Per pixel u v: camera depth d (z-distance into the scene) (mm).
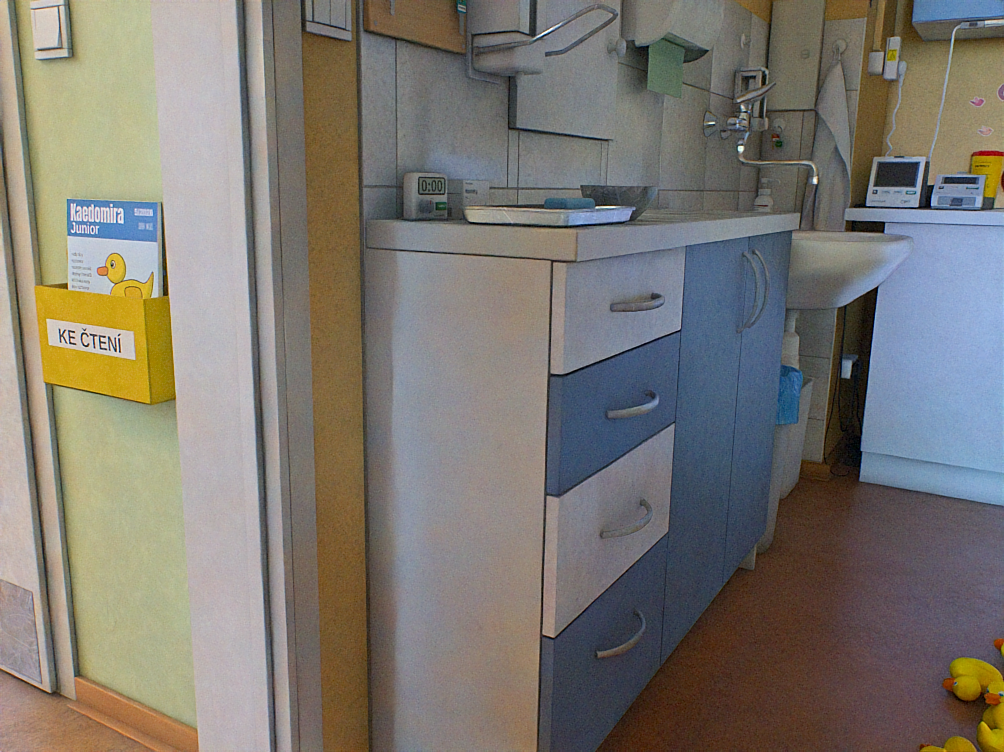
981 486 2623
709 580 1717
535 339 1036
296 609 1110
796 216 1916
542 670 1119
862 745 1468
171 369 1242
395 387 1157
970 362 2540
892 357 2645
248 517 1080
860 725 1522
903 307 2605
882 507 2577
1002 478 2590
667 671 1681
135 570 1408
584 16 1567
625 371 1197
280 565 1082
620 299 1150
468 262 1065
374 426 1188
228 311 1049
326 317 1108
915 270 2571
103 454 1396
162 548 1361
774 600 1980
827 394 2769
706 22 1824
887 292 2620
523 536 1095
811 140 2661
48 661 1545
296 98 1000
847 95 2589
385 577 1227
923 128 3033
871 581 2086
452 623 1180
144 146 1219
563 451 1055
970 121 2958
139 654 1444
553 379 1035
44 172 1344
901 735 1497
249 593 1105
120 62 1213
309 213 1058
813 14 2586
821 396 2782
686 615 1607
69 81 1276
